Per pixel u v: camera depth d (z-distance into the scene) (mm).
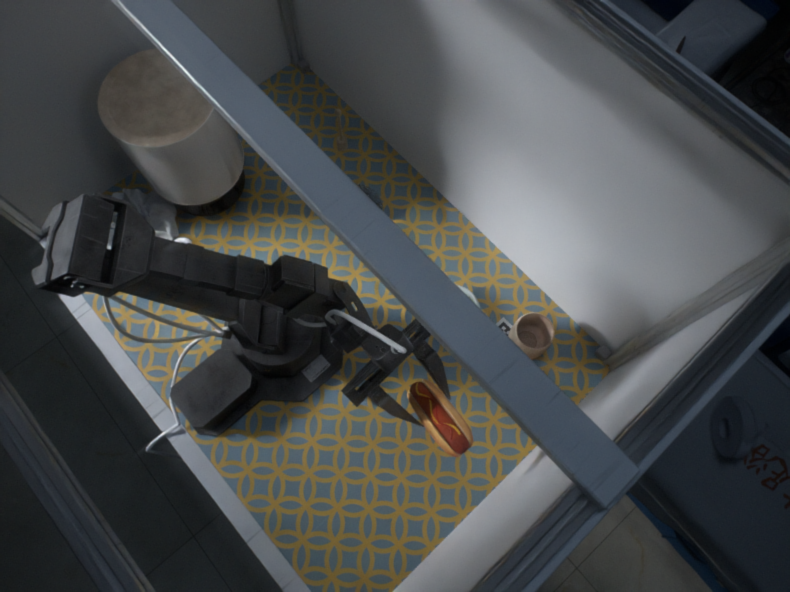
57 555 1714
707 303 674
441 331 410
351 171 1102
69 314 1960
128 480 1785
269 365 896
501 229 992
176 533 1737
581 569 1714
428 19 757
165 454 1015
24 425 402
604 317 917
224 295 802
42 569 1701
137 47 907
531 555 381
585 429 388
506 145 810
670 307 763
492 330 411
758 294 438
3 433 400
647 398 556
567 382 972
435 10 733
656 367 658
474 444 937
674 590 1697
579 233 814
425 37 789
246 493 909
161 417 950
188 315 1004
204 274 672
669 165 600
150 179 915
